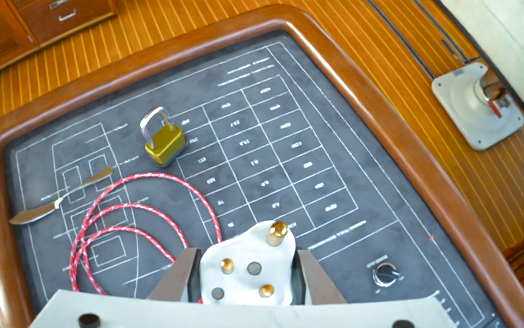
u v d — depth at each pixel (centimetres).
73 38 187.3
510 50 100.8
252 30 62.9
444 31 182.6
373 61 174.4
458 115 157.8
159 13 191.0
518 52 97.9
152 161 54.4
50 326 8.3
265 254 17.0
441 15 187.9
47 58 182.7
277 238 15.4
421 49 177.6
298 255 17.4
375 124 55.0
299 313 9.8
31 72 179.4
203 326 9.1
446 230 49.7
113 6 176.5
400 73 171.5
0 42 158.1
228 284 16.3
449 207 48.8
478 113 154.9
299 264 16.5
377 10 188.1
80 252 49.4
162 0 195.2
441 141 156.8
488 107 150.9
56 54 183.3
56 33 172.5
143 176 54.0
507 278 44.1
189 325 9.1
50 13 160.5
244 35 63.1
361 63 174.0
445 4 121.1
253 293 16.3
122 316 9.2
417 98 165.8
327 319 9.5
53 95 58.0
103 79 58.8
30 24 159.3
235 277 16.5
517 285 43.7
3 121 56.4
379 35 181.2
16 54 169.3
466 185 148.2
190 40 61.3
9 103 172.0
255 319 9.5
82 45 184.7
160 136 52.1
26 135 58.1
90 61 179.7
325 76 60.7
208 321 9.4
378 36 180.9
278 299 16.2
